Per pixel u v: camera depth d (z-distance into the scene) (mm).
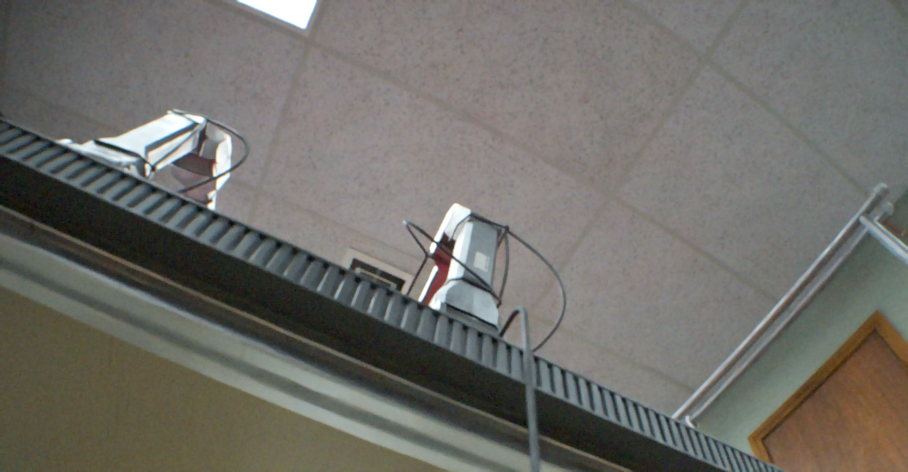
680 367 2557
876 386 1854
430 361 387
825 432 2007
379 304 378
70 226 320
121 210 304
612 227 2109
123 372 409
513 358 419
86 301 320
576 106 1812
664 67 1719
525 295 2301
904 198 1975
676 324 2401
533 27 1640
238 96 1736
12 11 1423
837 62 1668
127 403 431
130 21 1523
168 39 1581
